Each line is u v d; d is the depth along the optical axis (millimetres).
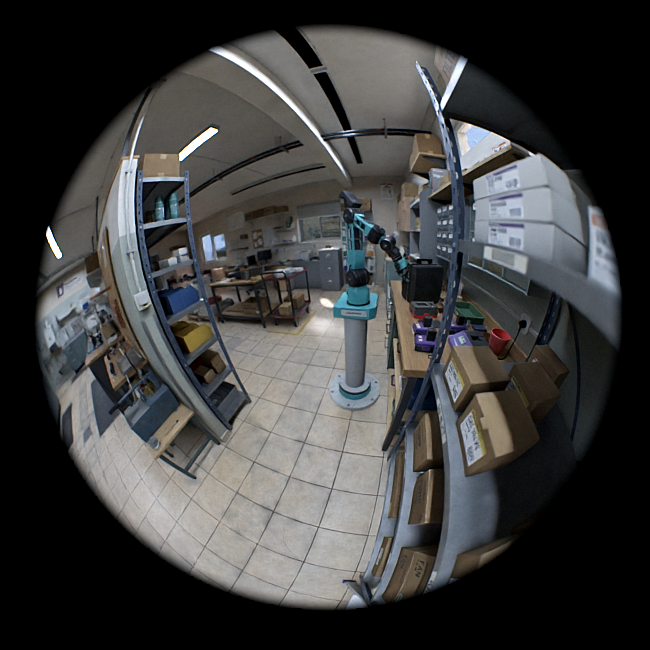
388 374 1555
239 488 726
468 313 939
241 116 800
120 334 1091
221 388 1451
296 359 2067
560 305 239
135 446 675
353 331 1191
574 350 152
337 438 1145
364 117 1072
